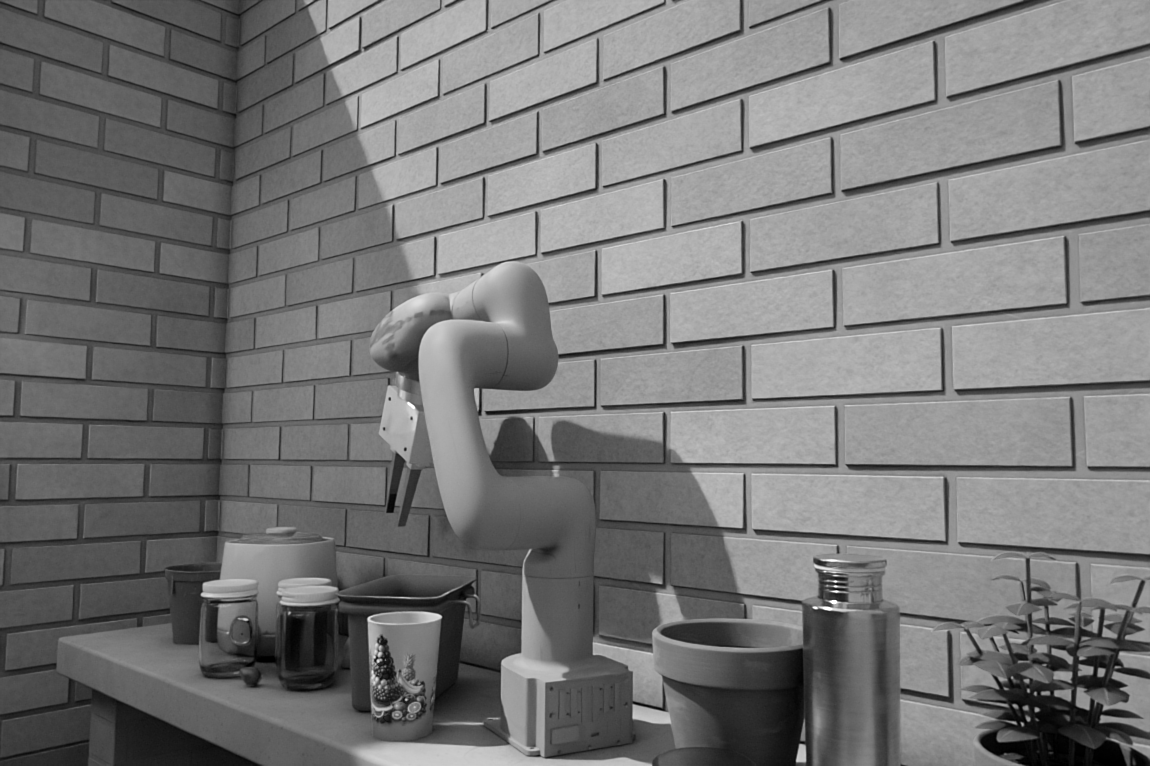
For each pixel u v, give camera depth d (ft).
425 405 3.262
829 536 3.147
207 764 4.996
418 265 4.805
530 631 3.203
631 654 3.679
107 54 5.728
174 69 6.038
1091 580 2.592
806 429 3.223
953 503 2.871
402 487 4.775
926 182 2.998
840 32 3.237
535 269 4.211
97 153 5.655
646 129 3.808
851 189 3.173
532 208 4.262
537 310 3.538
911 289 2.998
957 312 2.894
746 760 2.397
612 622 3.757
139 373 5.775
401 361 3.950
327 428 5.289
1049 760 2.149
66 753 5.353
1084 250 2.661
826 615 2.387
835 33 3.259
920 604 2.912
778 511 3.273
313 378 5.424
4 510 5.176
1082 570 2.613
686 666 2.567
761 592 3.301
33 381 5.326
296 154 5.736
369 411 5.019
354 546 5.024
